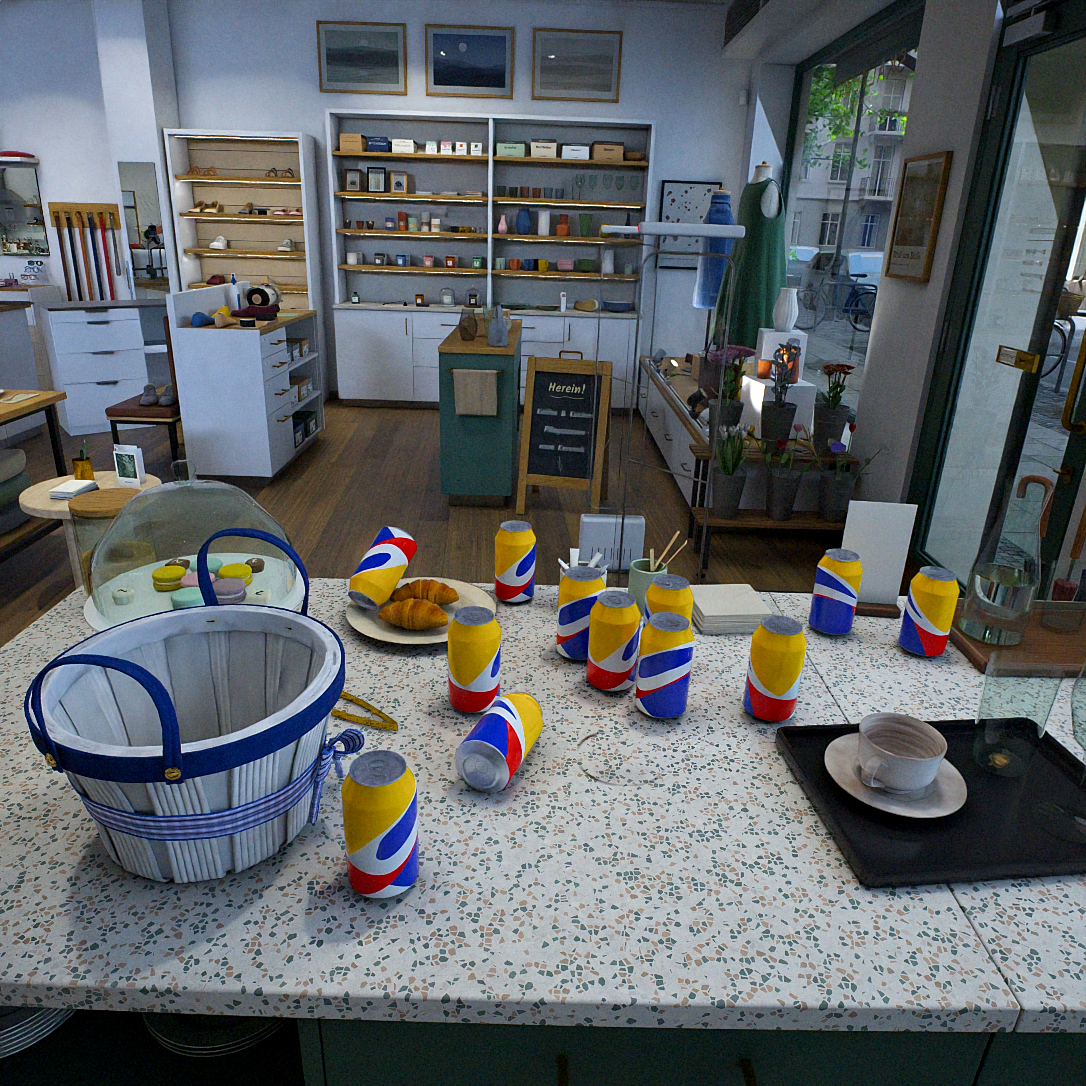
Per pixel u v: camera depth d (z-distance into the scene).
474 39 6.190
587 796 0.863
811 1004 0.634
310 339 5.593
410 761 0.909
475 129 6.433
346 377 6.795
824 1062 0.686
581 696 1.049
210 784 0.667
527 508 4.557
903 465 3.480
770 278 4.896
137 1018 0.896
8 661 1.077
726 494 3.723
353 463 5.290
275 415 4.748
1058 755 0.941
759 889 0.746
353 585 1.199
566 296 6.911
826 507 3.773
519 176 6.561
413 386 6.828
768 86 6.071
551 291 6.895
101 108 6.383
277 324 4.726
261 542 3.941
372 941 0.677
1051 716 1.038
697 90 6.337
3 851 0.755
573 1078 0.693
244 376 4.506
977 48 2.949
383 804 0.676
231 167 6.528
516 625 1.230
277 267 6.817
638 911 0.718
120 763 0.625
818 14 4.736
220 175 6.550
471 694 0.980
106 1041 0.869
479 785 0.852
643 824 0.825
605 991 0.640
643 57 6.253
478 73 6.277
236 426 4.611
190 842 0.695
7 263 6.819
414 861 0.722
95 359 5.650
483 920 0.702
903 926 0.710
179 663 0.864
